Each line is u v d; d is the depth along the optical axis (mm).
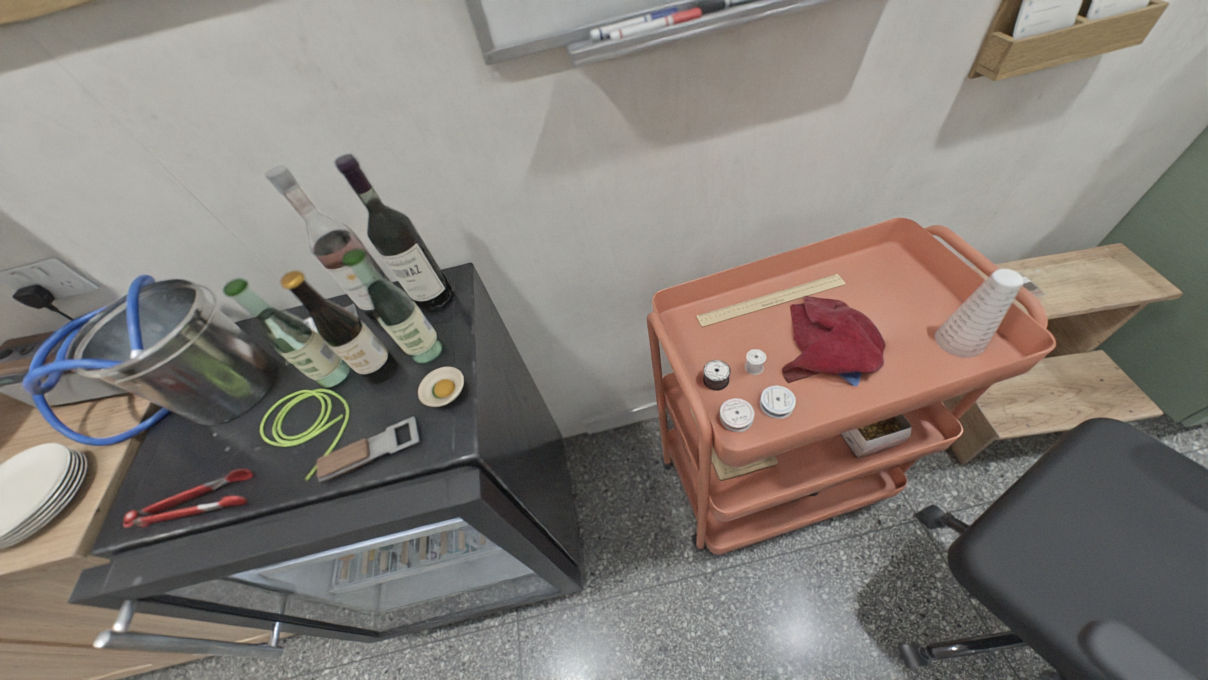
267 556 647
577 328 1201
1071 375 1248
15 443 836
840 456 1031
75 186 710
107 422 831
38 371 628
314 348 730
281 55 633
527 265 1005
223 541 657
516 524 776
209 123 679
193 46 607
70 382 815
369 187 690
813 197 1013
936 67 833
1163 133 1068
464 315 855
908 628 1172
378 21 625
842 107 858
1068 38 773
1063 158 1068
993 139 985
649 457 1559
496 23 640
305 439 734
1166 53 903
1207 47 911
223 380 741
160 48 602
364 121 718
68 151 672
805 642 1187
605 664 1226
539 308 1116
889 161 977
